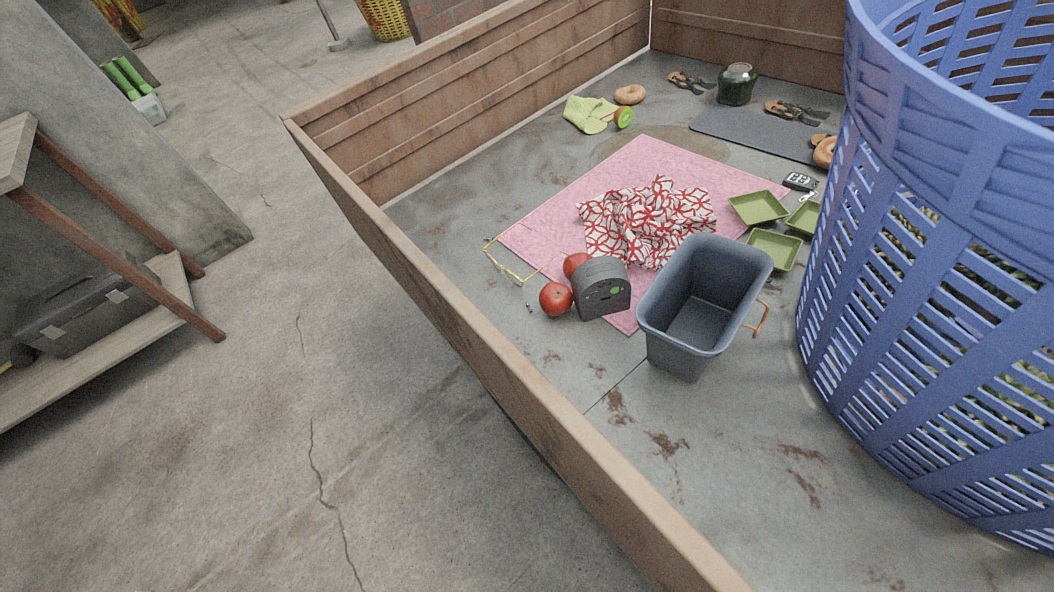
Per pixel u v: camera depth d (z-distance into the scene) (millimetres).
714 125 1056
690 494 565
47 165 1554
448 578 1045
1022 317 285
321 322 1685
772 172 919
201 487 1333
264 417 1453
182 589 1152
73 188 1631
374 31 3619
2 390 1533
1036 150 217
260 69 3857
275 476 1307
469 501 1149
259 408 1480
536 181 1064
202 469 1373
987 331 314
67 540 1309
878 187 363
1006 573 459
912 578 471
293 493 1261
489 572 1036
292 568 1130
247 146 2866
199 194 1896
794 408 607
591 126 1163
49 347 1515
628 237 785
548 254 889
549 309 755
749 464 574
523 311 813
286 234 2119
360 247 1937
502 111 1192
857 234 411
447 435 1281
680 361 619
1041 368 295
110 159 1650
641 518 320
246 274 1977
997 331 306
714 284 703
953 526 492
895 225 357
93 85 1515
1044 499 374
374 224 599
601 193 979
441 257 955
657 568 408
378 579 1074
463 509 1139
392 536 1132
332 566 1114
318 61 3681
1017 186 241
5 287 1666
